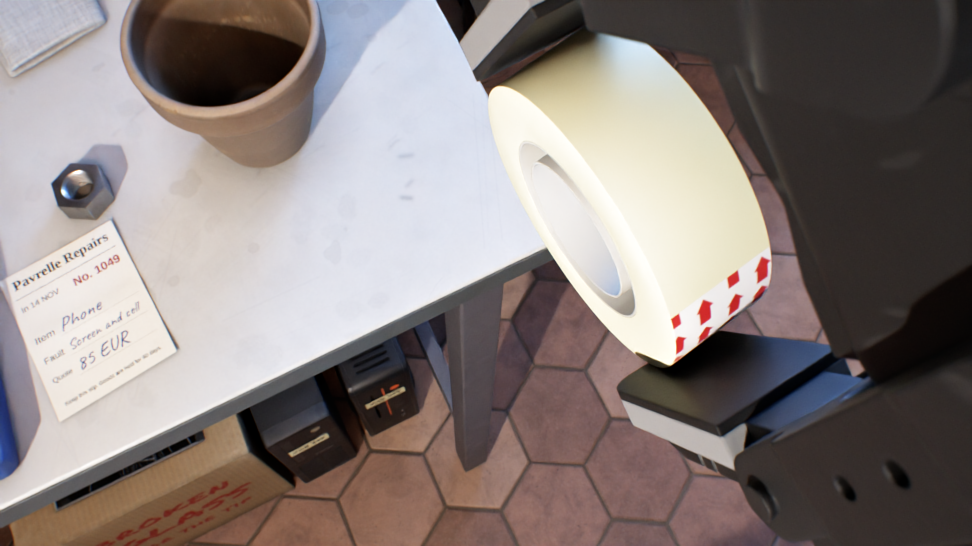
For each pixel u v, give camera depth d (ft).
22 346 1.604
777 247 4.884
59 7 1.880
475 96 1.832
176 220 1.709
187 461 3.405
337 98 1.826
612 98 0.384
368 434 4.442
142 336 1.610
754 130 0.241
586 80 0.394
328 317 1.632
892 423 0.205
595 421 4.481
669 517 4.304
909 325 0.213
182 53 1.640
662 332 0.417
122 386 1.576
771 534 4.269
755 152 0.246
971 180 0.174
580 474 4.373
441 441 4.431
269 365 1.594
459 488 4.339
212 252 1.683
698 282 0.389
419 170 1.760
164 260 1.675
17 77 1.836
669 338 0.412
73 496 3.339
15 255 1.676
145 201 1.725
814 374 0.370
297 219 1.713
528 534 4.256
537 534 4.256
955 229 0.184
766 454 0.318
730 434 0.360
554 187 0.494
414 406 4.249
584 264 0.497
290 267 1.672
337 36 1.889
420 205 1.728
